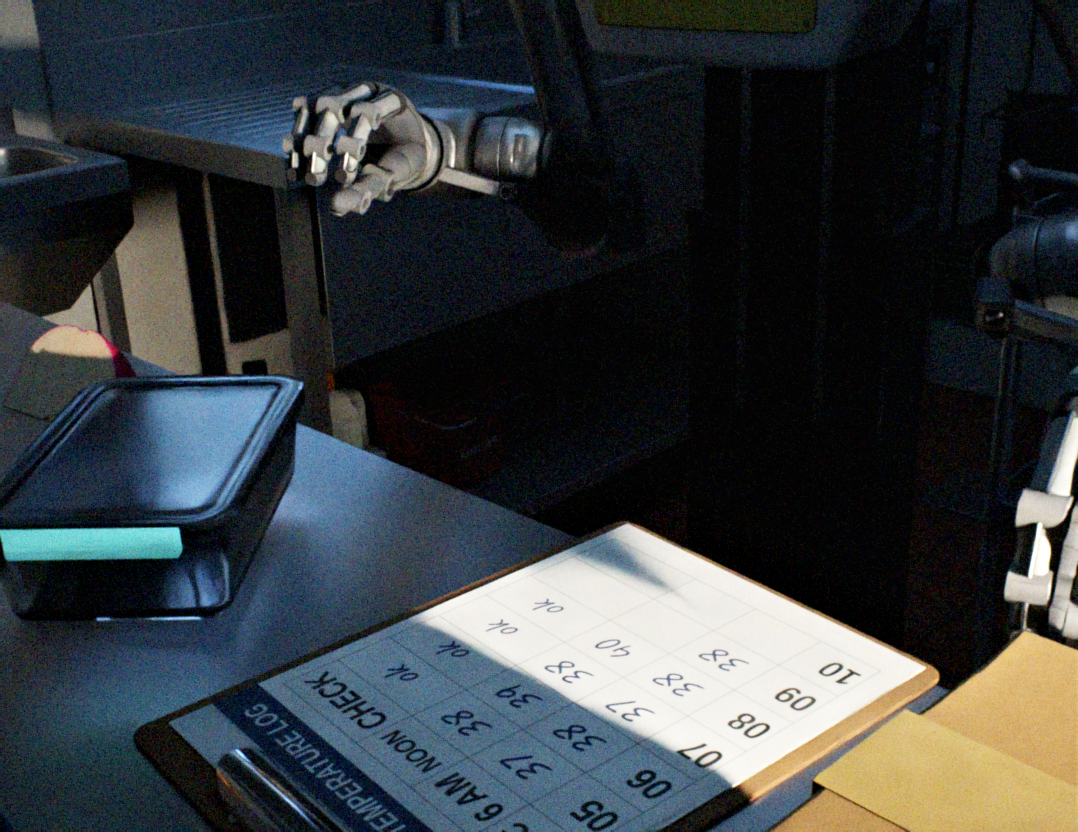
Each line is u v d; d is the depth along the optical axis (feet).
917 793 1.282
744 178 4.675
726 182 4.755
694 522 5.312
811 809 1.270
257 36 8.368
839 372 4.723
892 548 5.045
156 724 2.161
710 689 2.164
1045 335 2.226
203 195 8.435
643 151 7.918
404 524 2.780
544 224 4.339
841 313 4.644
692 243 4.896
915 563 8.512
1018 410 10.621
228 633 2.423
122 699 2.248
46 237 6.528
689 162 8.239
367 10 8.895
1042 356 10.425
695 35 3.919
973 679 1.449
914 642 7.696
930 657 7.552
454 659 2.276
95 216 6.679
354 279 6.645
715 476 5.180
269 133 6.752
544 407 9.372
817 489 4.932
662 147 8.028
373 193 3.311
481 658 2.275
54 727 2.184
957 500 9.241
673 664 2.234
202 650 2.375
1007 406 5.343
